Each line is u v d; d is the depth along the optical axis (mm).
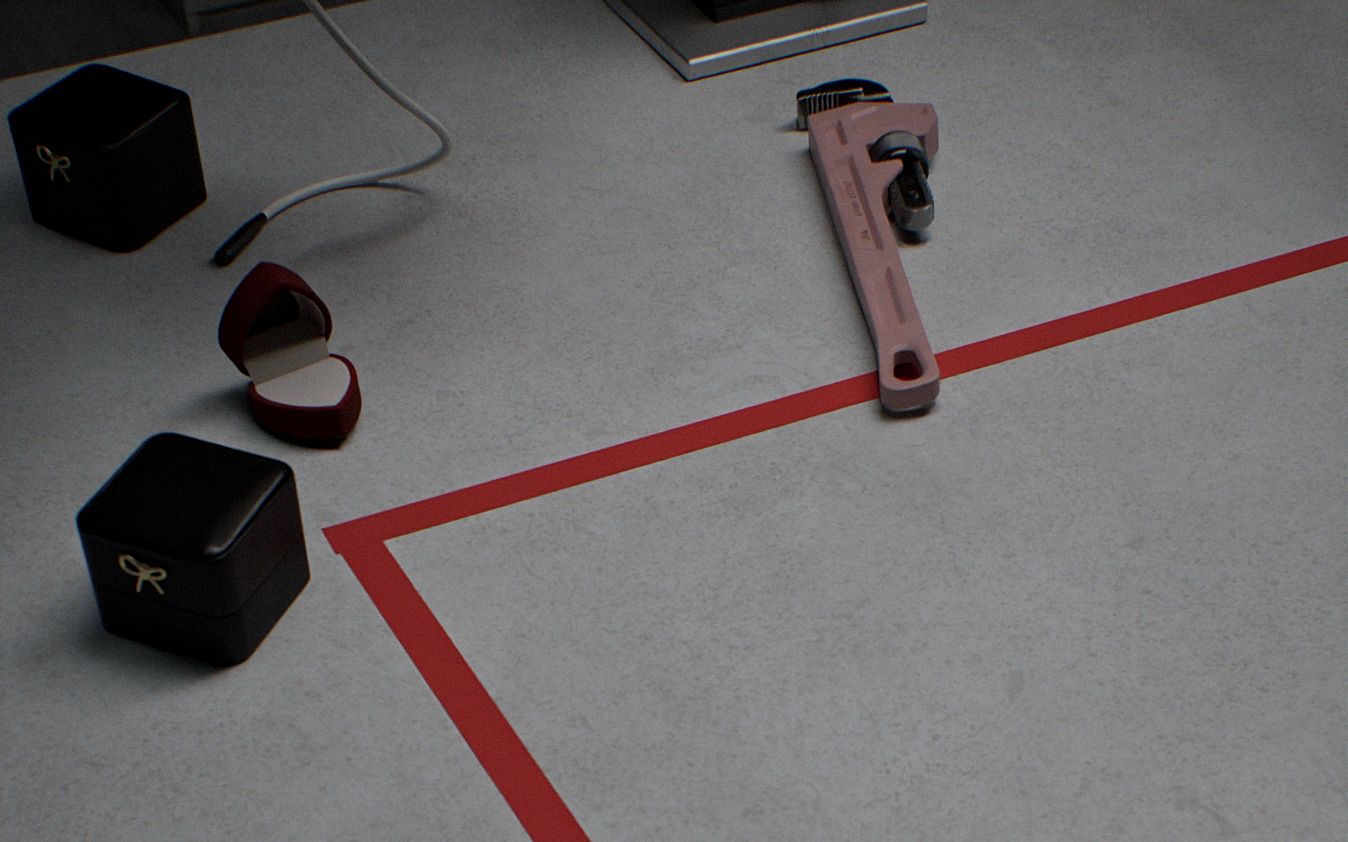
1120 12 1198
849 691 820
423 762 791
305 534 879
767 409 942
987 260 1026
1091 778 791
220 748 794
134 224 1009
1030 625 848
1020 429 935
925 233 1041
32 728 799
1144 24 1189
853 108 1078
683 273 1014
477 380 953
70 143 982
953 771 792
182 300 992
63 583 855
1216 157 1093
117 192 993
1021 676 828
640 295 1001
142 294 995
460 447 920
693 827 771
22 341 967
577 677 823
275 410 909
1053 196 1066
